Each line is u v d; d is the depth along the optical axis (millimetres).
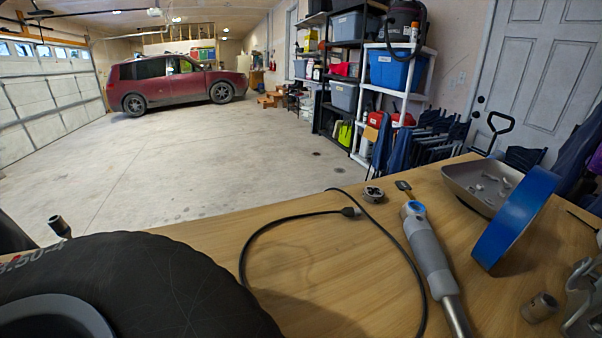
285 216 234
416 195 281
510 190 276
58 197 1420
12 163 1954
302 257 184
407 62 1521
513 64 1017
